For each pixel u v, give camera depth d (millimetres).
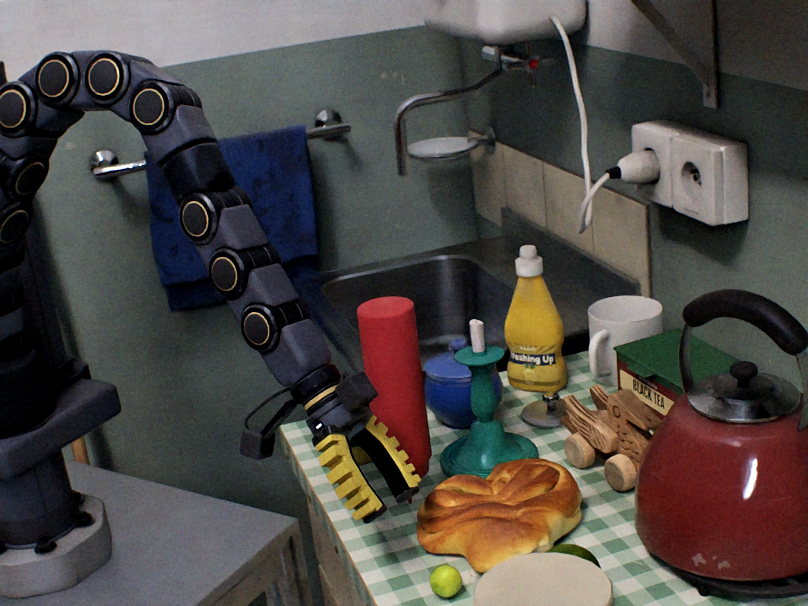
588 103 1457
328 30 1793
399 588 949
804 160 1042
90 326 1814
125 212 1777
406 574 968
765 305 856
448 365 1201
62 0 1648
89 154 1732
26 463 1160
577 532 999
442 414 1203
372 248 1931
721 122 1166
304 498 2035
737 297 872
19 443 1151
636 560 946
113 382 1855
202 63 1745
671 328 1371
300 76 1802
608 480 1060
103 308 1812
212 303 1814
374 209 1911
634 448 1037
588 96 1453
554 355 1264
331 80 1820
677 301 1342
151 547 1270
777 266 1124
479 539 948
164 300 1842
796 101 1033
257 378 1936
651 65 1279
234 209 977
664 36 1128
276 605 1319
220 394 1923
